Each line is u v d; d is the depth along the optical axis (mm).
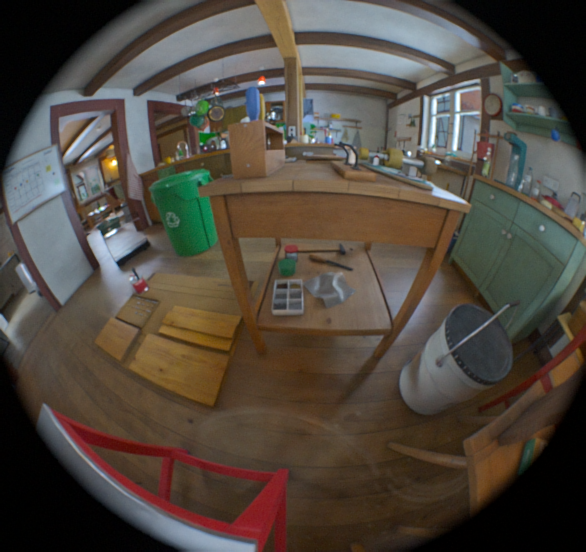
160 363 671
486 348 325
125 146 1462
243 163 346
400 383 618
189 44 701
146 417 441
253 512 77
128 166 1611
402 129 2582
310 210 379
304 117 3460
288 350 817
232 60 1337
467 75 594
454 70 710
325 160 697
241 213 397
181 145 4407
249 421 532
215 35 692
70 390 324
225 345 804
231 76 1861
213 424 500
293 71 1427
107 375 534
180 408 528
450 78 864
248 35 825
